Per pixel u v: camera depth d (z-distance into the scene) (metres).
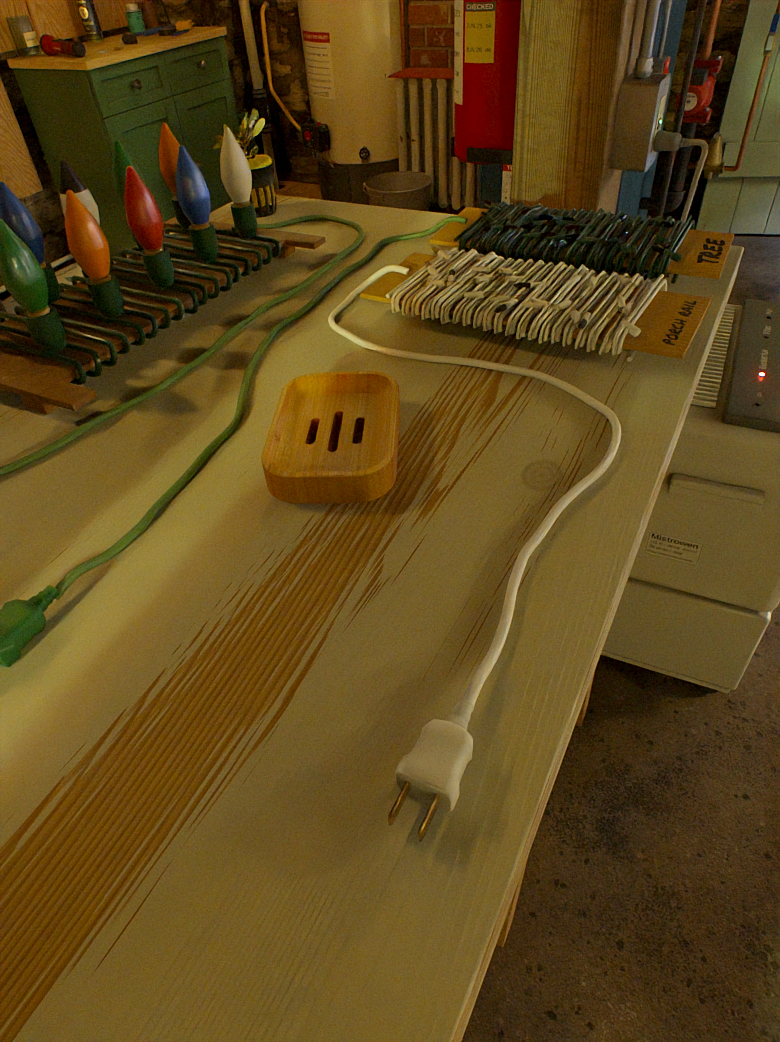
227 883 0.251
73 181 0.569
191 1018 0.221
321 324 0.586
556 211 0.686
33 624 0.337
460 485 0.414
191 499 0.420
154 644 0.337
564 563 0.361
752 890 1.003
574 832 1.080
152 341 0.582
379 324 0.580
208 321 0.604
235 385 0.519
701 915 0.983
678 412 0.457
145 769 0.287
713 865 1.032
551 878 1.032
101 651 0.336
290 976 0.228
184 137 2.806
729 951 0.948
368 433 0.440
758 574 0.998
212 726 0.301
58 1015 0.224
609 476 0.412
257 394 0.507
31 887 0.255
